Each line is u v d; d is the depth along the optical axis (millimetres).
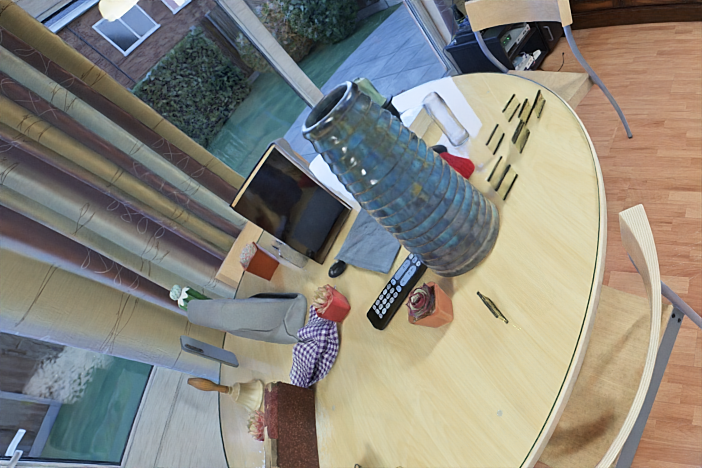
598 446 665
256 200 419
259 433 358
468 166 617
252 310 397
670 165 1577
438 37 1963
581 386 727
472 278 535
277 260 608
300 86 1112
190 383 304
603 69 2002
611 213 1486
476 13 1076
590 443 669
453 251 487
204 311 331
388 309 493
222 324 337
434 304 463
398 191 377
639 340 766
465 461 399
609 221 1468
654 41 2099
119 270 366
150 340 453
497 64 1286
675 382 1142
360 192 347
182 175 526
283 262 618
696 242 1382
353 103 297
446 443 412
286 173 475
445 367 466
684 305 822
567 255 538
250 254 531
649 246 485
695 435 1055
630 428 394
